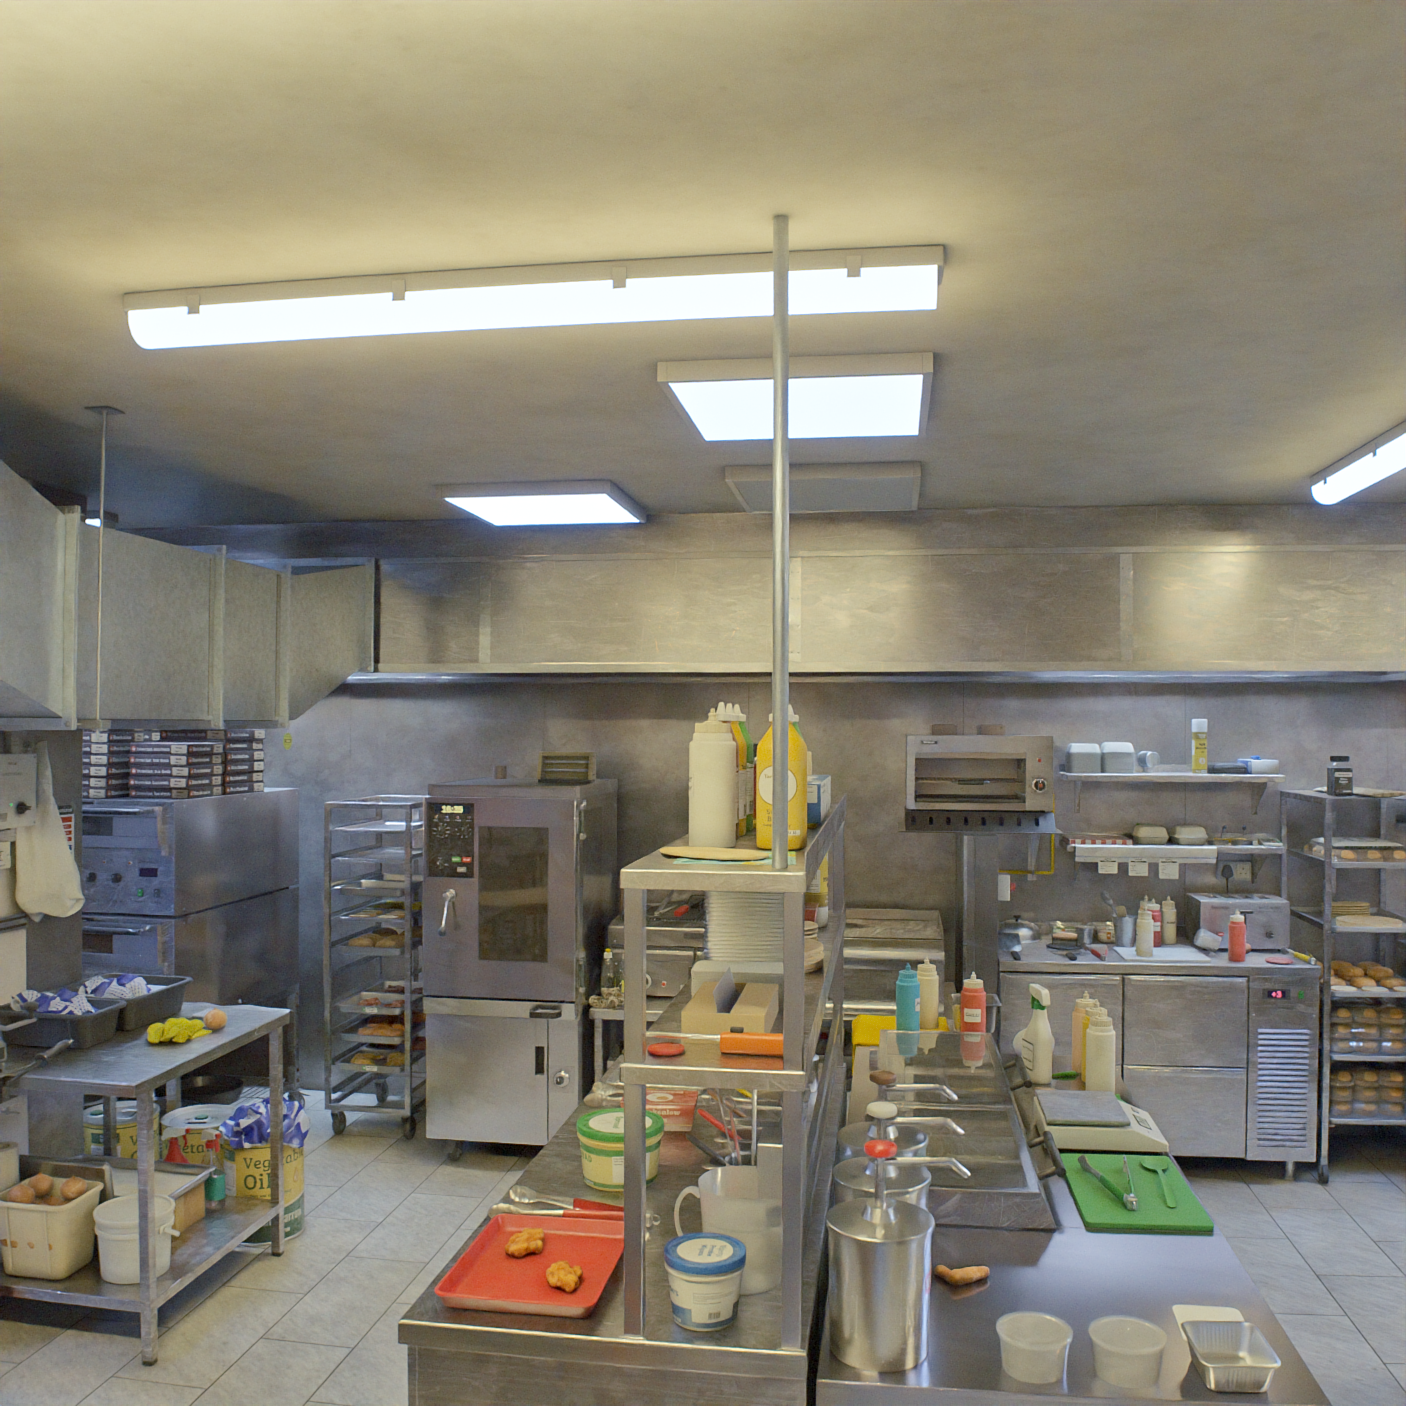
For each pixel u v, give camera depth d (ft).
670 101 5.092
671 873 6.124
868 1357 6.027
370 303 7.103
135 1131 14.600
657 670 15.234
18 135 5.281
